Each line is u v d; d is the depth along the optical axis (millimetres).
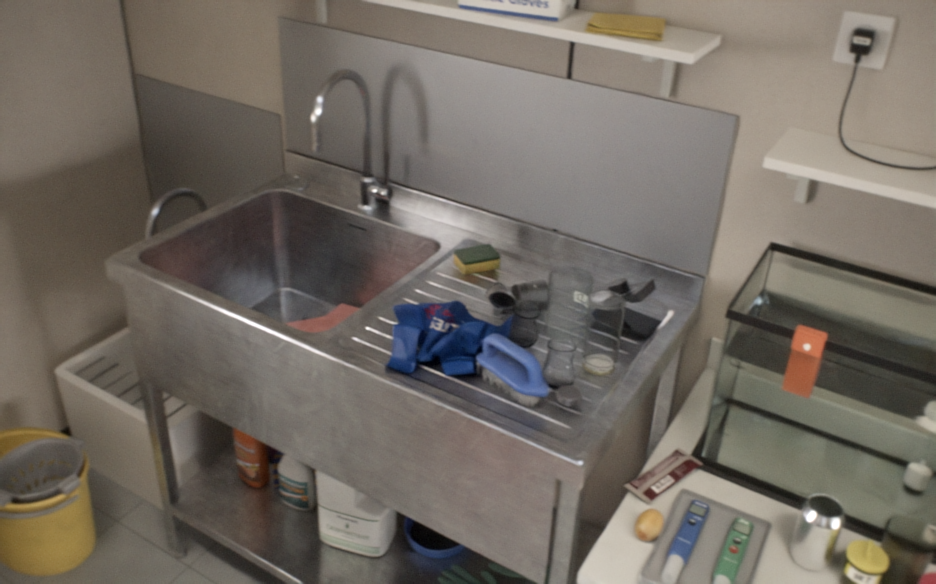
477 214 2066
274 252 2337
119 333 2716
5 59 2219
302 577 2077
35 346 2540
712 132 1687
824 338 1382
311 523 2228
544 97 1854
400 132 2104
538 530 1519
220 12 2276
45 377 2602
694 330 1895
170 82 2495
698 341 1901
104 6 2423
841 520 1362
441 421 1531
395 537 2198
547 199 1954
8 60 2226
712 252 1797
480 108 1952
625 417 1544
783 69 1576
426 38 1963
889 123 1517
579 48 1773
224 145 2468
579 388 1583
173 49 2431
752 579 1370
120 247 2710
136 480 2529
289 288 2392
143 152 2684
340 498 2069
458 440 1536
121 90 2550
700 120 1690
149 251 1967
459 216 2098
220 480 2349
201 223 2085
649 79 1720
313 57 2157
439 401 1520
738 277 1789
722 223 1760
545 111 1866
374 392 1598
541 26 1614
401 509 1707
